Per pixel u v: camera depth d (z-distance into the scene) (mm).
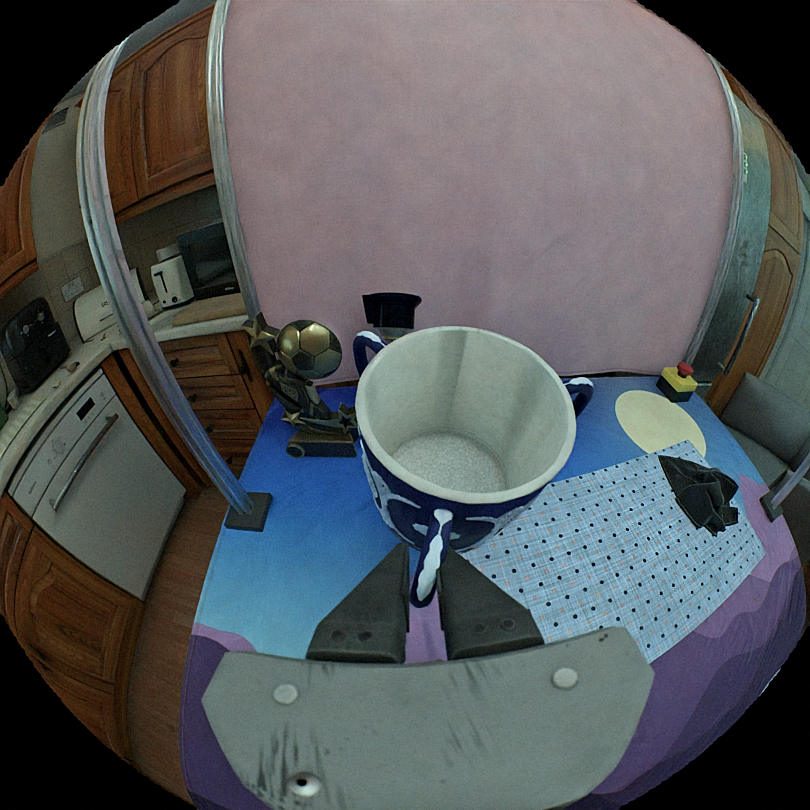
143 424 972
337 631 69
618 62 194
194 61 384
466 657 62
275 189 365
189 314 783
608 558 300
